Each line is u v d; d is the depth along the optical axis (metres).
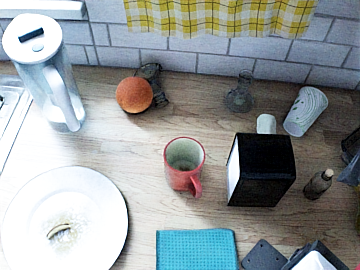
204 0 0.591
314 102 0.722
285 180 0.532
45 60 0.546
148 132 0.753
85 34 0.780
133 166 0.702
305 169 0.700
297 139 0.745
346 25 0.669
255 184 0.549
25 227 0.608
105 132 0.752
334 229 0.620
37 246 0.592
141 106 0.739
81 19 0.748
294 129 0.735
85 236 0.607
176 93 0.822
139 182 0.680
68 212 0.634
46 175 0.664
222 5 0.592
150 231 0.620
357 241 0.604
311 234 0.615
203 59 0.811
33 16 0.609
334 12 0.647
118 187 0.673
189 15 0.612
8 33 0.580
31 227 0.613
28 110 0.787
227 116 0.782
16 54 0.545
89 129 0.756
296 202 0.655
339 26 0.674
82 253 0.587
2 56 0.874
